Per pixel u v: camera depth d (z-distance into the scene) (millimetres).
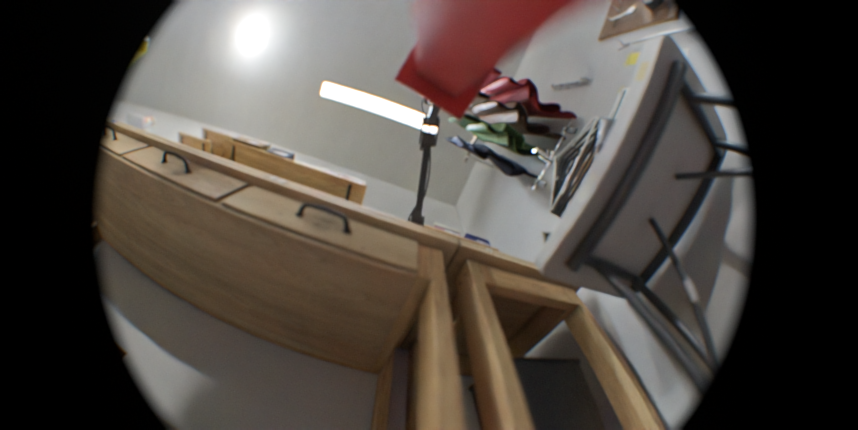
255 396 456
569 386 376
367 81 2167
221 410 364
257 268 453
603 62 839
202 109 2123
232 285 487
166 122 1774
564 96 1164
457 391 255
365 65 2082
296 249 424
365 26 1874
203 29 1586
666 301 400
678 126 266
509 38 119
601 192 337
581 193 368
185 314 525
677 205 348
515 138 1159
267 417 422
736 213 247
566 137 1077
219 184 428
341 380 632
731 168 265
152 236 415
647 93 247
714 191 318
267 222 409
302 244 418
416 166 2641
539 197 1197
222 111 2180
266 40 1835
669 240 386
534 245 1112
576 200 377
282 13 1701
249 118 2267
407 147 2531
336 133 2431
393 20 1854
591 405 336
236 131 2329
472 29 134
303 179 1437
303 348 620
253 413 410
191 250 434
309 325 551
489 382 315
